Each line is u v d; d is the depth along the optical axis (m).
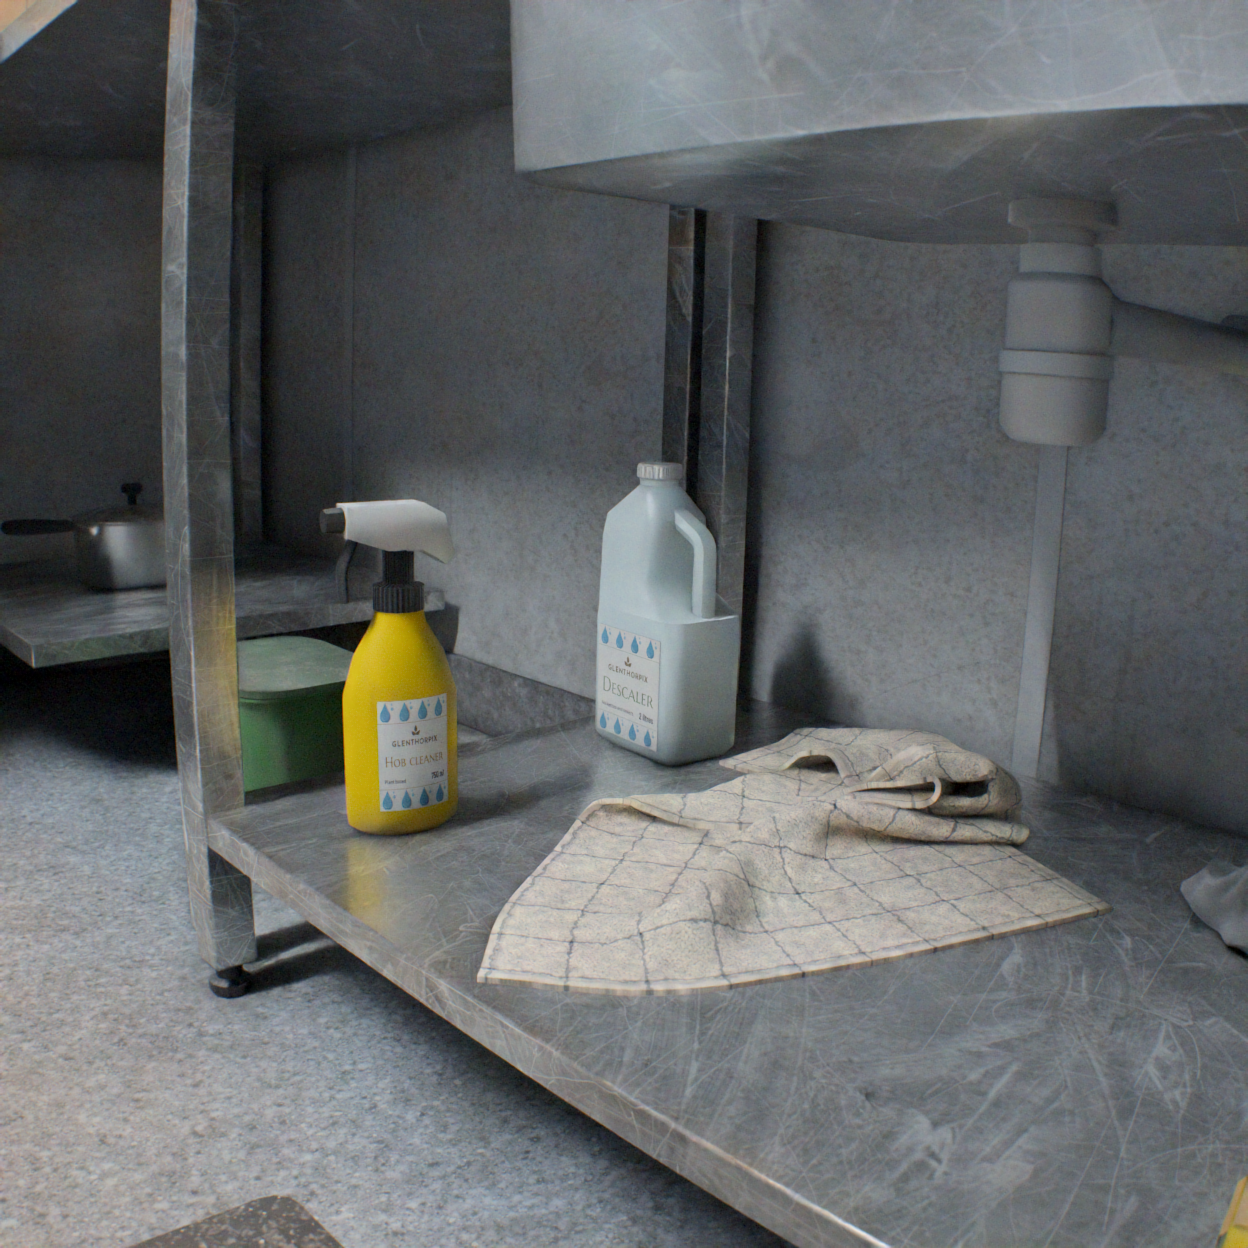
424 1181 0.774
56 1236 0.676
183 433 0.884
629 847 0.914
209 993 1.000
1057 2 0.415
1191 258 0.953
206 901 0.967
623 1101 0.604
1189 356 0.785
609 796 1.033
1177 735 1.021
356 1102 0.860
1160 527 1.010
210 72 0.836
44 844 1.282
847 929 0.786
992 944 0.774
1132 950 0.761
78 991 0.980
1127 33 0.398
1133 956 0.753
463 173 1.651
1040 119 0.437
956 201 0.682
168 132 0.904
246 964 1.056
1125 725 1.057
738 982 0.714
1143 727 1.044
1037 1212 0.506
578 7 0.597
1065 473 1.069
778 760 1.125
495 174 1.600
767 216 0.813
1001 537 1.128
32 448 1.892
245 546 2.083
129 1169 0.754
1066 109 0.424
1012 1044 0.652
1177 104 0.393
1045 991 0.711
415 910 0.804
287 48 1.218
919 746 0.993
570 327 1.528
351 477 1.954
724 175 0.636
